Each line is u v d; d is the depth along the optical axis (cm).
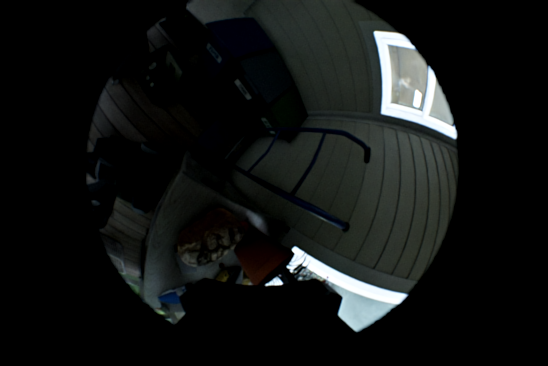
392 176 32.8
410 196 21.5
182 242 13.4
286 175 70.2
